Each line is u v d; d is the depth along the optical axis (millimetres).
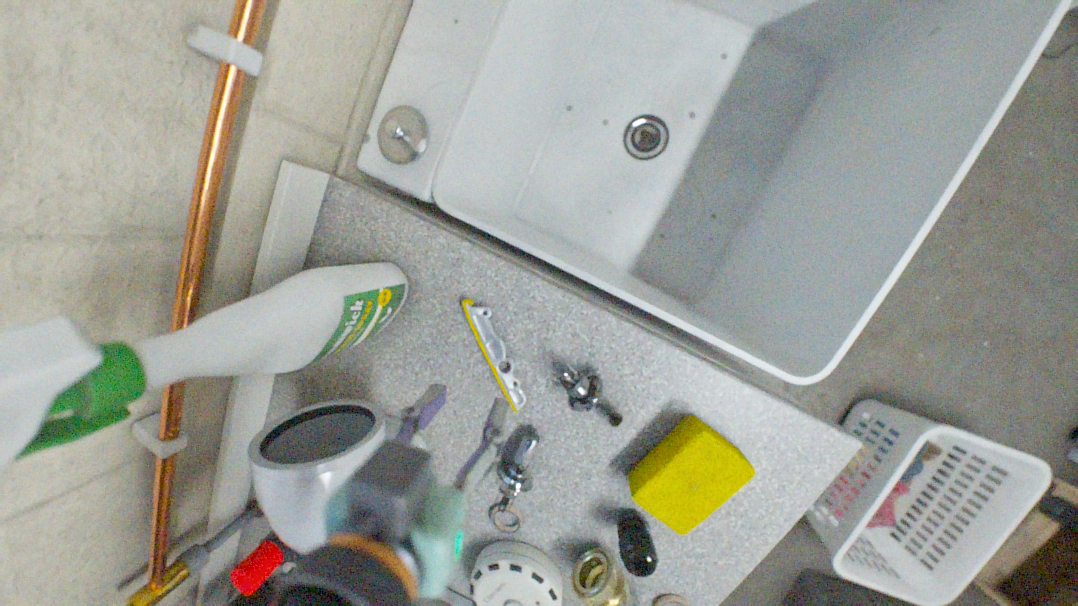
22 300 163
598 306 298
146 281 222
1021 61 224
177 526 349
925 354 959
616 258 612
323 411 294
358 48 300
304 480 207
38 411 101
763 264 455
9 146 136
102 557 272
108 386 120
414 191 353
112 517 267
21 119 136
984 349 917
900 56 354
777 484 277
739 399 274
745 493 284
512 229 411
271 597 443
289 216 303
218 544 374
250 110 238
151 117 184
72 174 162
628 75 559
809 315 336
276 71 241
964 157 242
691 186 565
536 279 298
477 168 419
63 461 214
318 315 213
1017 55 228
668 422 290
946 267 912
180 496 336
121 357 126
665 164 569
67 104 149
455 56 321
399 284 303
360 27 290
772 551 1164
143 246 211
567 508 326
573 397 277
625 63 557
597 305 301
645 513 309
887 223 290
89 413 118
